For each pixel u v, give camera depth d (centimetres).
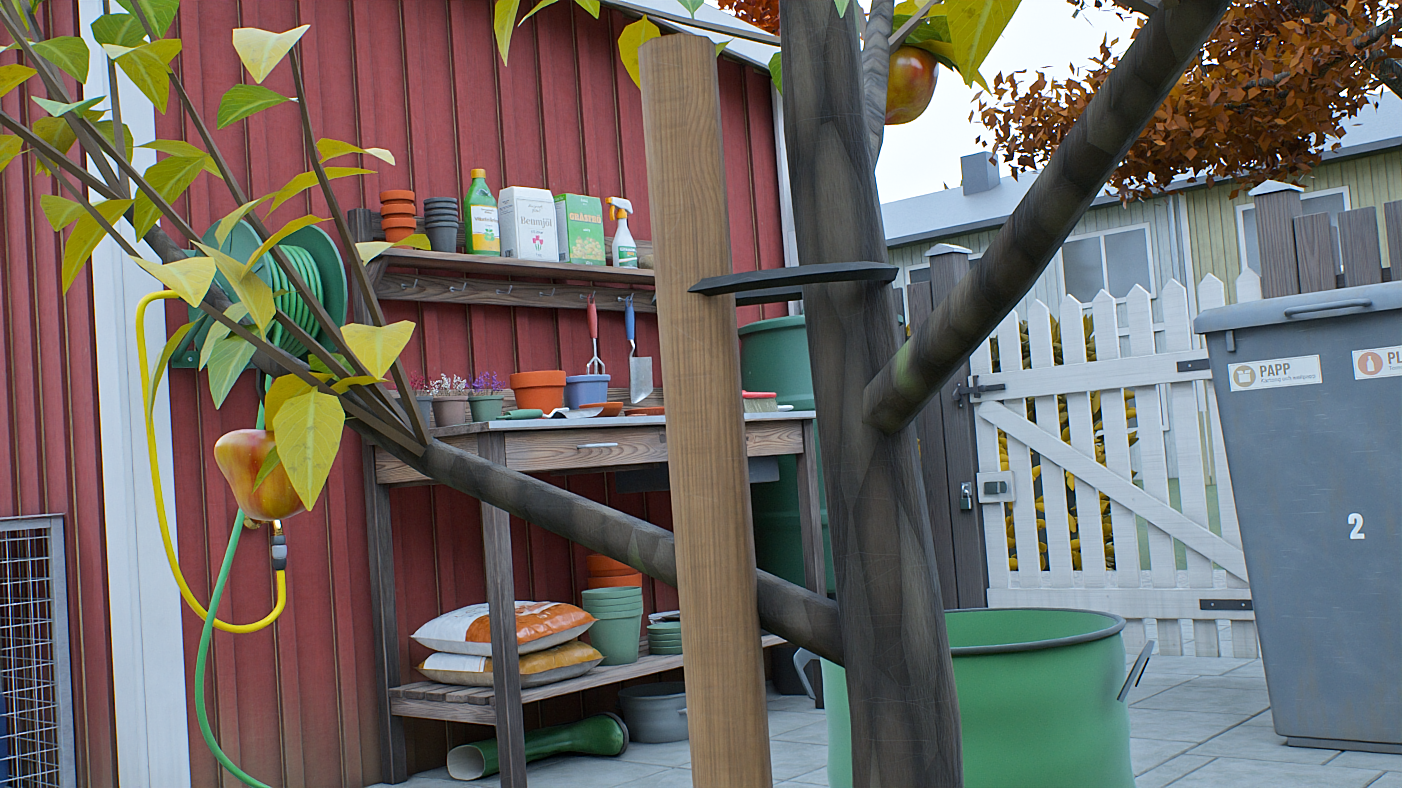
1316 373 303.0
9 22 76.4
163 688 306.7
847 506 72.3
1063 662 180.9
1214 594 404.4
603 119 435.6
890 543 71.4
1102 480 427.5
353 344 76.6
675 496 74.6
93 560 319.8
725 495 73.5
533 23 416.3
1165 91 53.7
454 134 389.7
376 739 351.9
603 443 345.6
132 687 302.5
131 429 306.8
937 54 107.2
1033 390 442.9
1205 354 405.6
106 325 309.3
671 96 74.6
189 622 317.4
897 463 72.3
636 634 359.6
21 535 351.2
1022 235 59.9
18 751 348.9
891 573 71.2
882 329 73.3
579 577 406.5
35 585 341.2
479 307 387.7
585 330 420.9
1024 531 447.9
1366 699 300.7
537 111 414.5
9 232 355.0
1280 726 313.4
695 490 73.5
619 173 438.7
